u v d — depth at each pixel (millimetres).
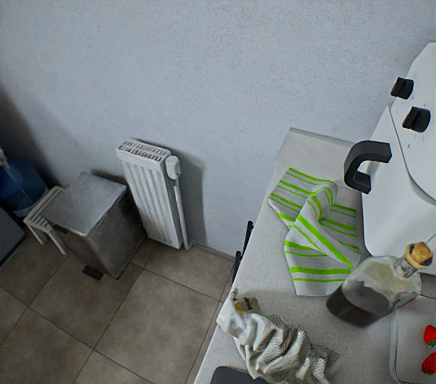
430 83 296
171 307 1220
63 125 1102
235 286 392
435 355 283
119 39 685
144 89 783
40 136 1260
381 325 346
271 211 489
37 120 1162
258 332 314
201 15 560
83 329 1139
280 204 490
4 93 1113
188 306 1224
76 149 1203
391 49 458
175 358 1069
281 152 606
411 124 302
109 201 1079
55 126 1134
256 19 524
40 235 1397
